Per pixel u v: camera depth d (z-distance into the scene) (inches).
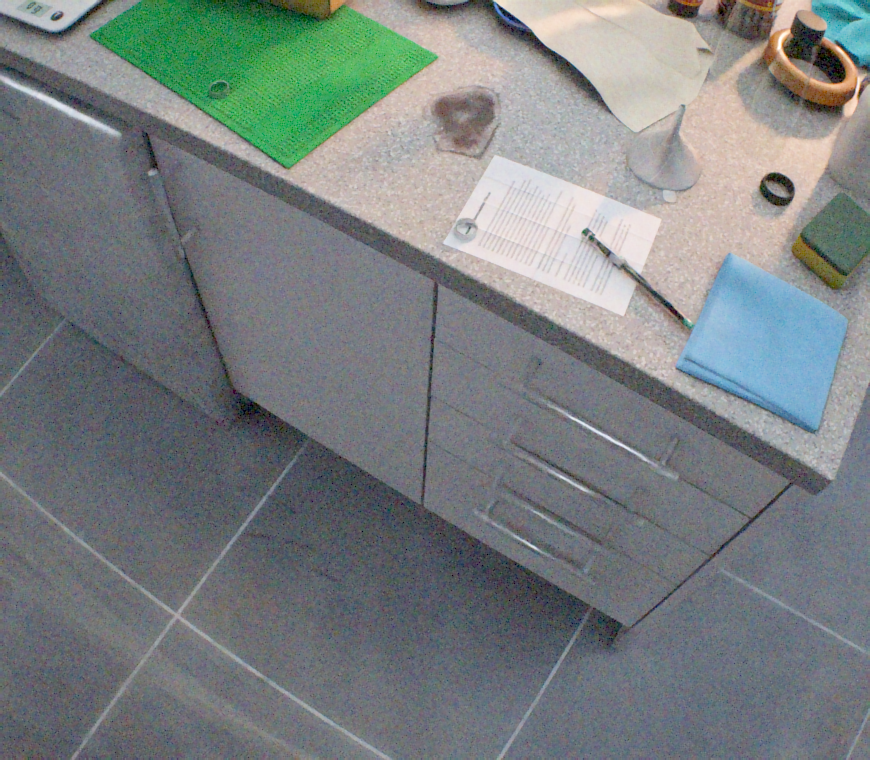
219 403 60.51
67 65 36.10
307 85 35.17
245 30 36.90
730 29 38.76
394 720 56.08
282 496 63.33
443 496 53.32
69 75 35.77
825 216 31.62
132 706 55.45
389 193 32.66
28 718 54.24
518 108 35.09
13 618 57.70
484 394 39.46
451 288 32.35
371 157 33.50
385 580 60.70
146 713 55.30
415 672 57.71
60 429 65.02
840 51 36.52
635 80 35.21
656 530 40.42
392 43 36.60
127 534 61.37
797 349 29.83
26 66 37.30
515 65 36.38
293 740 55.11
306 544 61.71
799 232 32.74
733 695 57.20
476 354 36.96
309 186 32.71
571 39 36.09
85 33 37.22
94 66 36.01
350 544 61.84
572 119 34.93
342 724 55.80
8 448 64.03
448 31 37.33
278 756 54.52
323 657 57.94
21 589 58.80
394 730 55.76
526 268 31.24
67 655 56.78
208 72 35.52
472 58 36.48
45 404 65.97
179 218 43.14
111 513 62.06
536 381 35.88
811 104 36.55
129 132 36.94
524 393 33.64
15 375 67.14
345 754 54.83
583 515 43.81
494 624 59.47
